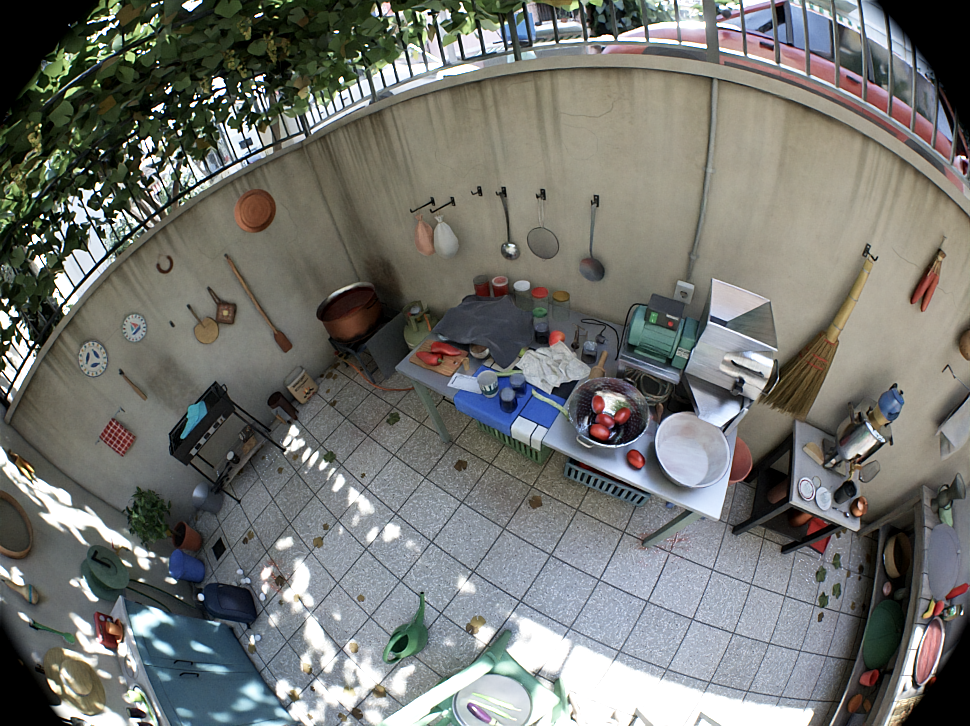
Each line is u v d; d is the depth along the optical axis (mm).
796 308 760
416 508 1729
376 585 1424
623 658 976
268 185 1619
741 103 448
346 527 1684
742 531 1164
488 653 729
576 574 1336
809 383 814
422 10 712
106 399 1021
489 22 700
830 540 916
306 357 2508
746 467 1069
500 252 1548
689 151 688
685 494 834
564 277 1428
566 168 1011
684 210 854
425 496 1775
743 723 440
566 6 529
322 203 2057
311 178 1871
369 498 1807
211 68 644
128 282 1012
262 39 756
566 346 1334
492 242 1526
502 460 1863
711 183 717
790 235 626
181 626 760
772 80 308
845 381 712
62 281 1283
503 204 1297
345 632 1228
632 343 1003
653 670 884
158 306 1266
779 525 1017
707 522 1332
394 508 1745
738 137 540
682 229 910
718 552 1200
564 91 763
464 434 2033
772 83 316
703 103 532
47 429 545
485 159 1169
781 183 539
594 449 1016
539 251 1309
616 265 1207
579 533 1482
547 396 1200
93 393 918
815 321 720
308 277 2246
